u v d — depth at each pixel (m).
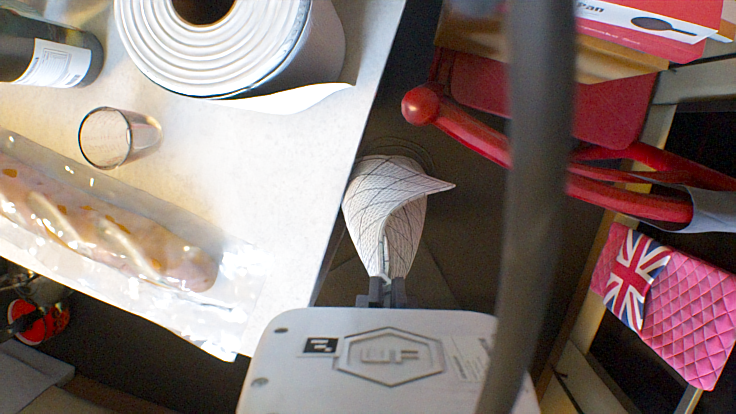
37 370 1.278
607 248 0.985
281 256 0.540
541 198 0.052
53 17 0.500
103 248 0.493
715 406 0.602
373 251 0.346
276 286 0.547
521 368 0.074
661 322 0.708
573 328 1.141
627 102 0.775
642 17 0.390
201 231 0.539
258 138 0.518
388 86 1.223
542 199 0.052
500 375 0.076
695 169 0.626
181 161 0.525
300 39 0.281
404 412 0.132
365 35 0.496
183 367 1.382
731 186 0.549
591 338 1.046
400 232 0.409
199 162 0.525
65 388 1.309
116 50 0.506
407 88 1.222
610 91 0.773
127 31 0.272
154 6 0.269
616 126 0.783
